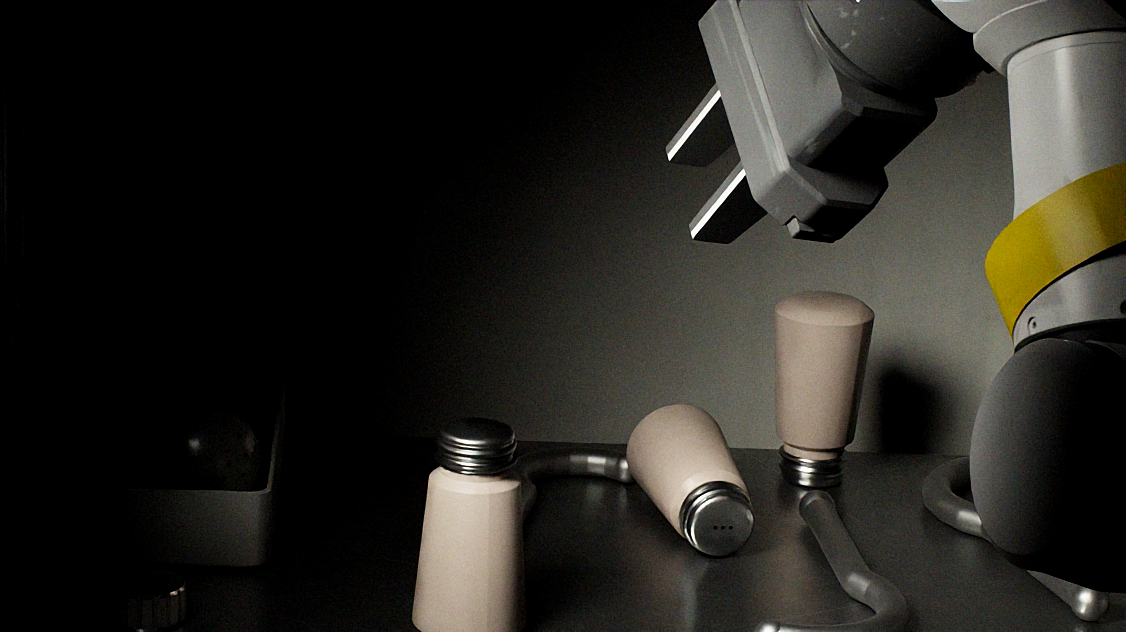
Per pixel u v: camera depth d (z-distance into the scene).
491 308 1.796
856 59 1.144
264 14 1.737
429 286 1.790
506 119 1.761
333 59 1.746
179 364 1.799
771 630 1.460
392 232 1.779
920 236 1.792
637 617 1.507
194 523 1.530
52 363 1.796
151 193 1.766
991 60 1.075
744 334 1.807
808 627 1.462
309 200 1.771
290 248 1.780
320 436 1.749
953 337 1.812
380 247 1.782
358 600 1.511
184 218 1.772
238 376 1.714
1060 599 1.559
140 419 1.718
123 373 1.709
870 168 1.199
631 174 1.774
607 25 1.746
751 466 1.735
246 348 1.798
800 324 1.666
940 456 1.769
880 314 1.806
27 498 1.521
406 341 1.800
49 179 1.762
